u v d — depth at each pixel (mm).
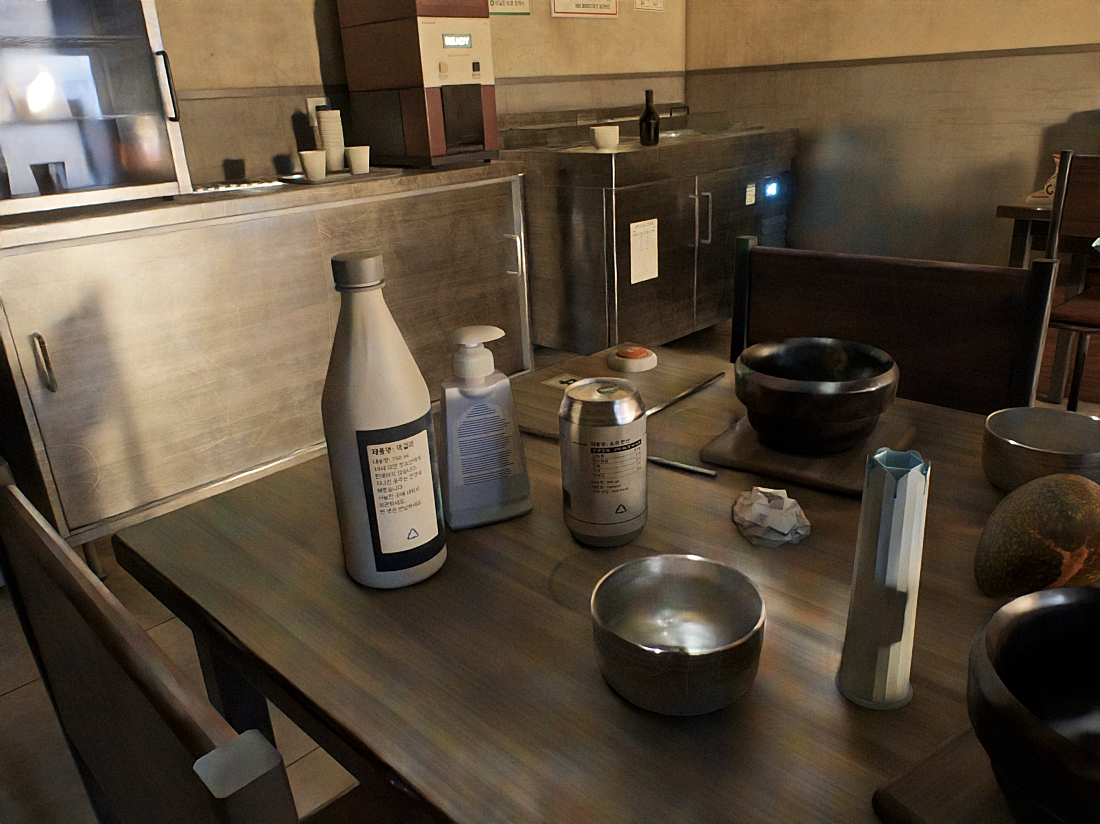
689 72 3893
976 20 3012
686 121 3860
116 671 351
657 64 3771
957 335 948
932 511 675
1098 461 634
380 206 2324
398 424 564
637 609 532
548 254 3093
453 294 2577
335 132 2546
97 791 589
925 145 3256
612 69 3575
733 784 424
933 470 744
